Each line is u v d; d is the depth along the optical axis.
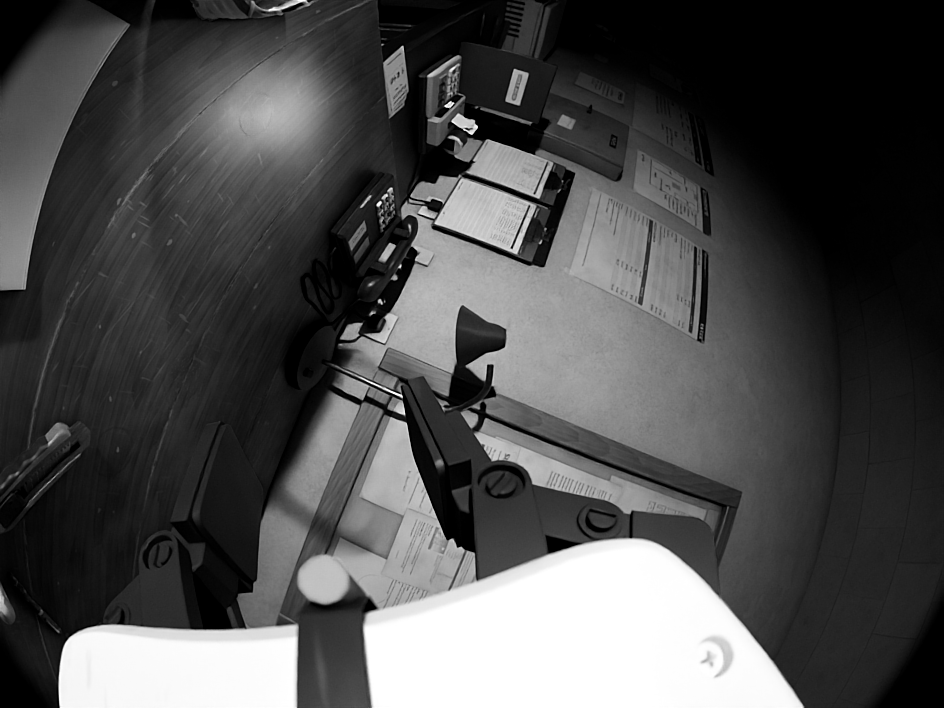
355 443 0.768
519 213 0.974
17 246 0.070
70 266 0.141
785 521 0.795
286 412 0.706
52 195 0.092
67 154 0.088
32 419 0.120
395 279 0.919
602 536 0.054
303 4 0.140
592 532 0.055
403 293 0.910
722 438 0.863
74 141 0.088
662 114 1.286
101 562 0.207
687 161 1.189
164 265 0.264
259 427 0.605
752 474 0.838
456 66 0.675
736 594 0.725
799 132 1.309
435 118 0.734
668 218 1.064
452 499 0.069
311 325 0.676
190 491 0.055
